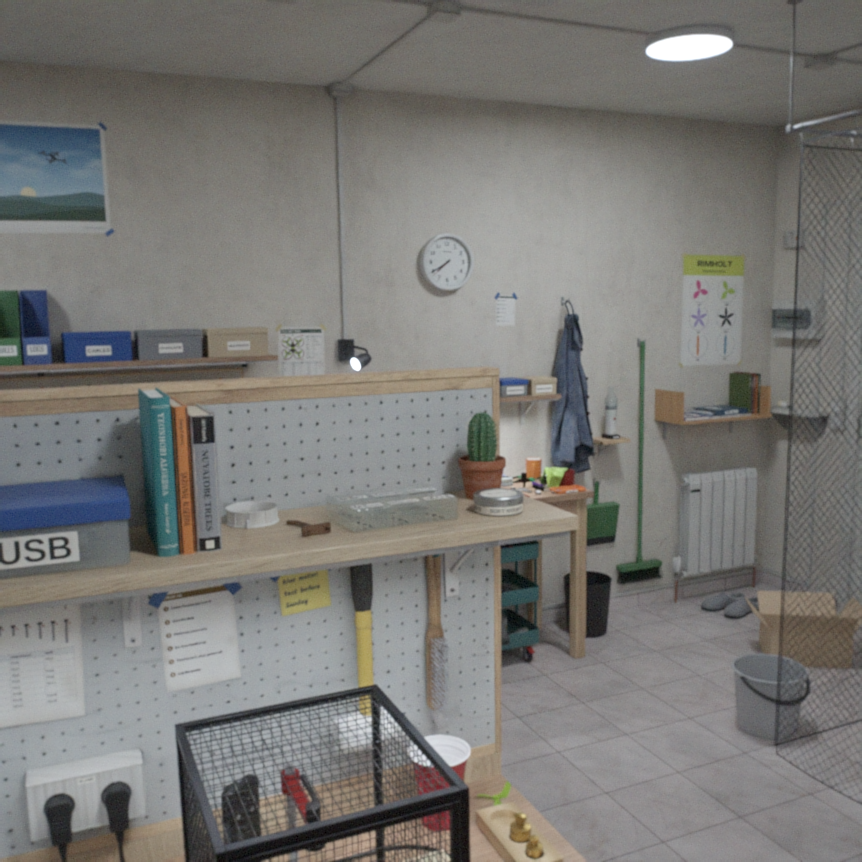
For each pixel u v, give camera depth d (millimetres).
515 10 2829
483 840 1293
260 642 1280
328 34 3045
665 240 4572
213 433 1038
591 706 3596
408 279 4024
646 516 4741
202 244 3639
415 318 4061
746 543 4909
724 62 3481
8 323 3362
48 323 3252
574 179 4309
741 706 3345
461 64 3459
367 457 1312
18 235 3359
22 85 3300
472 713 1441
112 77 3423
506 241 4201
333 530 1143
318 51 3246
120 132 3459
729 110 4365
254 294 3750
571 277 4370
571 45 3225
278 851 821
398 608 1363
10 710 1149
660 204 4532
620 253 4469
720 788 2966
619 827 2757
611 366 4531
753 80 3772
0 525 940
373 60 3340
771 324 4933
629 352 4566
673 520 4820
